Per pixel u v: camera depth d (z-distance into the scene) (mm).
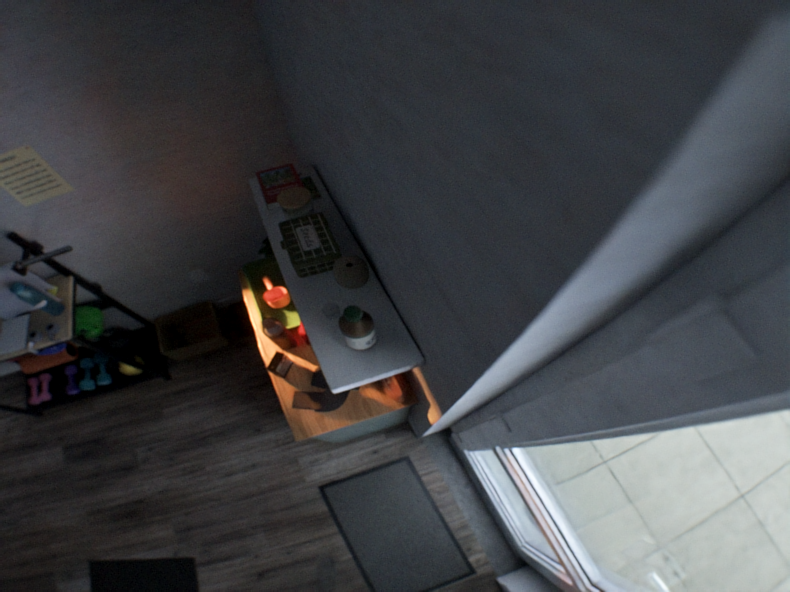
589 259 196
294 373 1267
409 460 1819
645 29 105
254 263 1491
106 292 1804
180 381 2064
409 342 792
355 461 1820
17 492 1648
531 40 155
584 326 402
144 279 1834
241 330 2248
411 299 660
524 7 146
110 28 807
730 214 221
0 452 1771
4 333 1331
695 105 105
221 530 1611
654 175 135
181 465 1793
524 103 184
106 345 2072
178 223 1591
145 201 1411
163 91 1043
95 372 1972
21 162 1032
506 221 260
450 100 250
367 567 1519
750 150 140
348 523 1640
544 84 164
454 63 221
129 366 1882
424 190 378
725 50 86
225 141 1310
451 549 1562
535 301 270
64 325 1364
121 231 1496
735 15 78
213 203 1567
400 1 236
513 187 233
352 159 611
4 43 713
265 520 1647
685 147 119
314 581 1483
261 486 1744
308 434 1150
